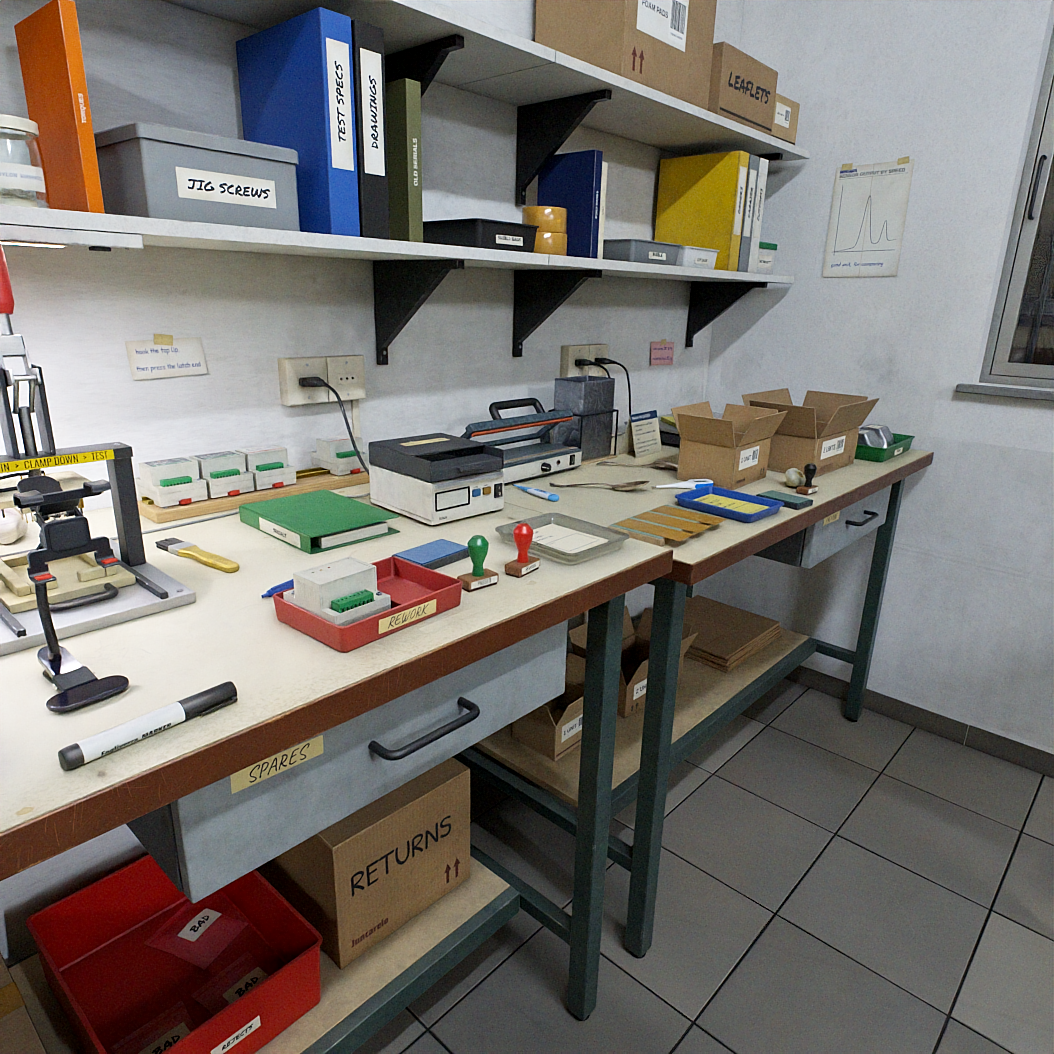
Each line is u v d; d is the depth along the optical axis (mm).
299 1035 1071
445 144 1499
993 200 1861
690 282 2289
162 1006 1105
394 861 1208
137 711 617
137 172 902
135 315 1144
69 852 1255
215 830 627
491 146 1588
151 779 544
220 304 1236
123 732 563
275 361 1332
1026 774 2055
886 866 1702
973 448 2006
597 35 1476
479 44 1219
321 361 1368
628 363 2142
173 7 1088
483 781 1955
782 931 1517
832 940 1500
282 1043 1059
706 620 2289
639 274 1799
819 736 2205
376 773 754
